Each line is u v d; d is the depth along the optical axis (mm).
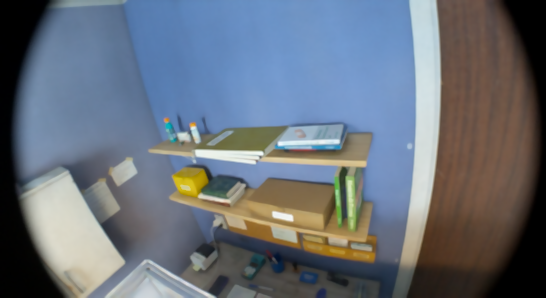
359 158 620
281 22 753
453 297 901
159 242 1340
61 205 714
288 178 1035
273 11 748
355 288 987
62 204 718
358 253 972
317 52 744
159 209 1363
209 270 1308
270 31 786
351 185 680
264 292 1107
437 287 925
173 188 1472
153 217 1318
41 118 770
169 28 994
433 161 702
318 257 1181
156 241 1321
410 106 673
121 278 1072
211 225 1563
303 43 752
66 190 738
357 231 749
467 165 666
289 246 1251
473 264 783
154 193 1337
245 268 1265
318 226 792
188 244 1558
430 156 691
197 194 1154
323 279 1118
